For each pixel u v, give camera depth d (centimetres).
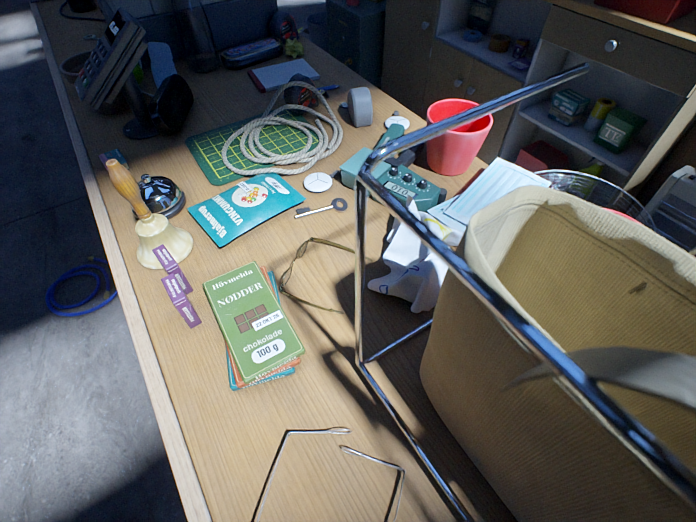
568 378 14.1
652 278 25.8
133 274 54.0
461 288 26.7
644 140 156.0
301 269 54.2
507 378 25.0
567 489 24.8
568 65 168.6
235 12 96.4
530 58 177.2
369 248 56.5
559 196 28.3
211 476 37.8
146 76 92.4
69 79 73.3
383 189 20.6
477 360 27.5
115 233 59.2
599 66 158.3
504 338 23.7
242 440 39.9
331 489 36.9
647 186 163.6
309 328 48.1
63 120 252.1
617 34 127.0
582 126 166.4
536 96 175.1
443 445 39.3
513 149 196.4
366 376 41.8
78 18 116.5
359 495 36.6
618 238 26.4
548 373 17.0
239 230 56.9
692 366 12.1
